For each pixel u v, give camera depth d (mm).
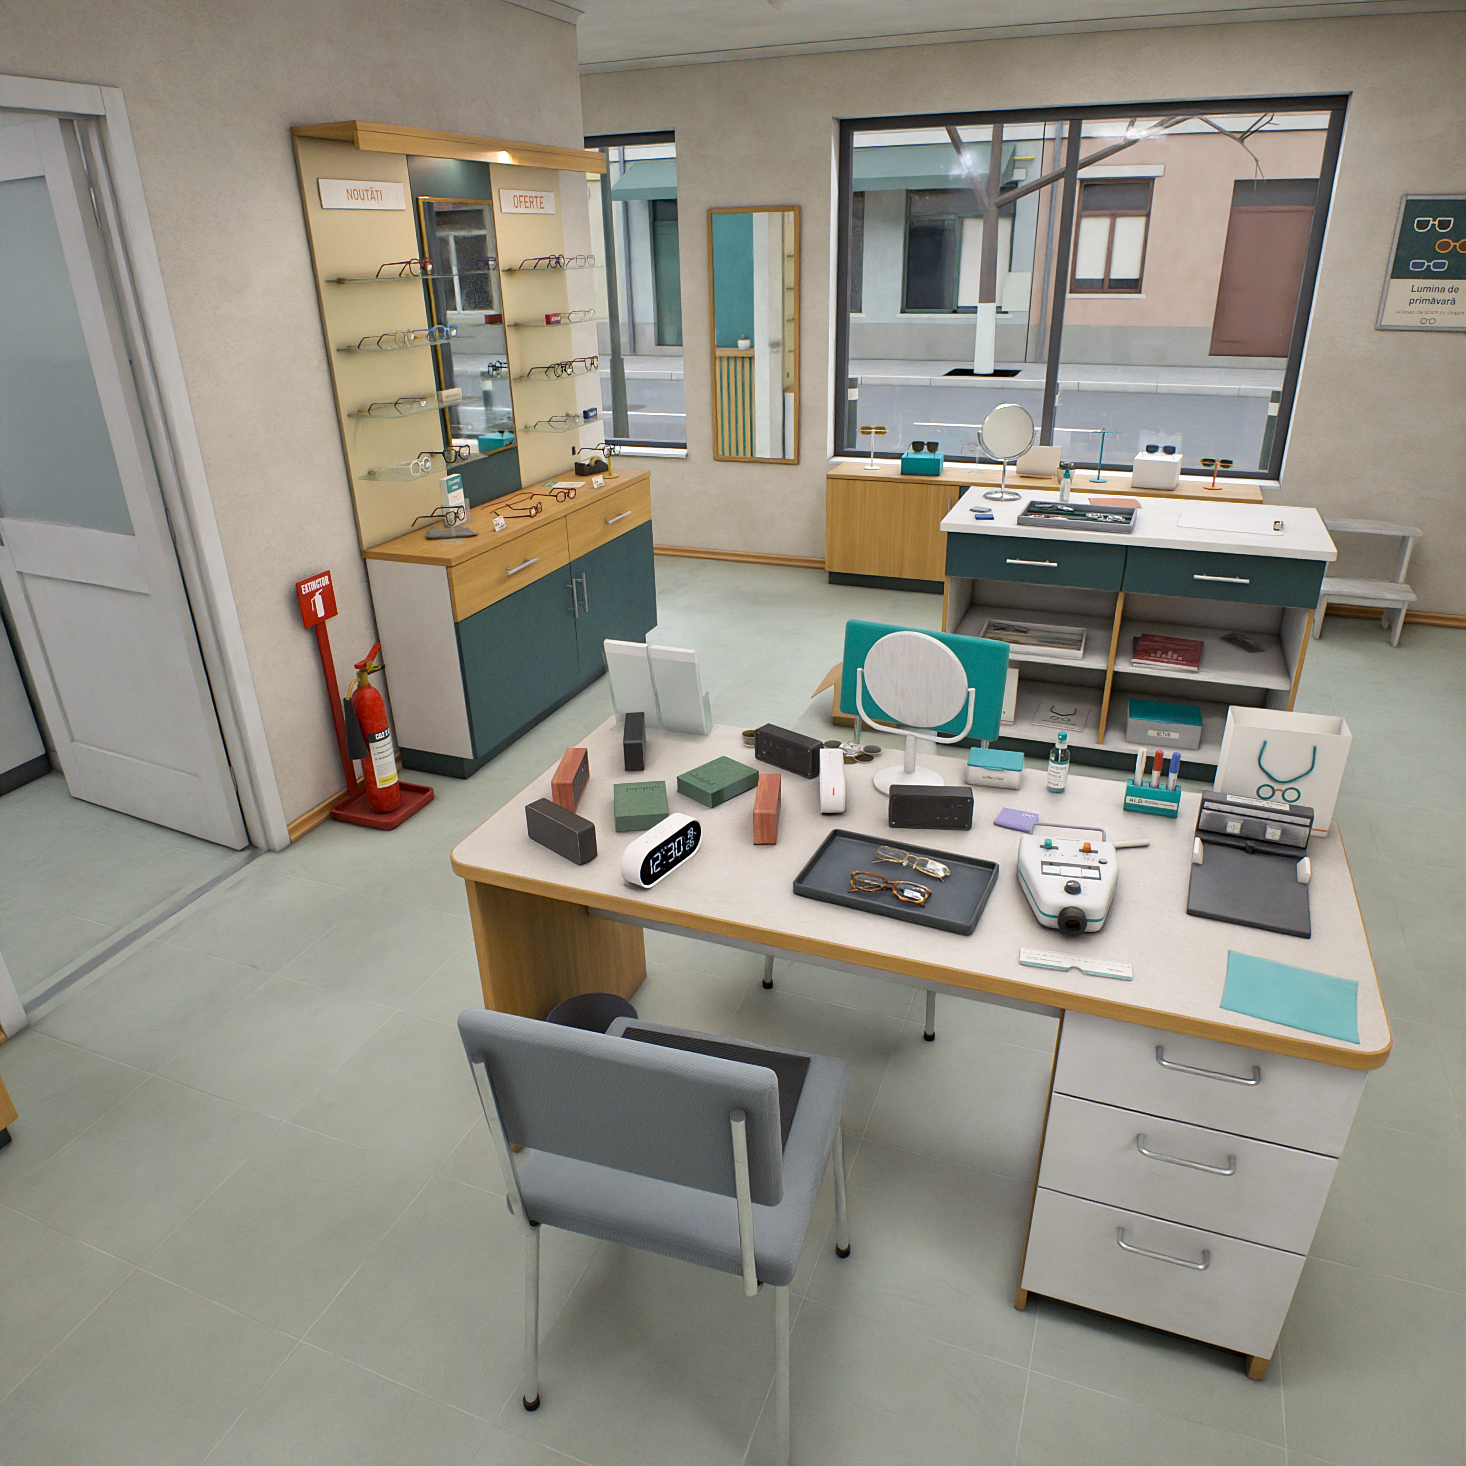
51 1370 1747
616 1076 1260
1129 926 1618
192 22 2597
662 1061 1228
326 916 2979
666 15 4273
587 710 4270
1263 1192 1515
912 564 5485
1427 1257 1888
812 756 2066
